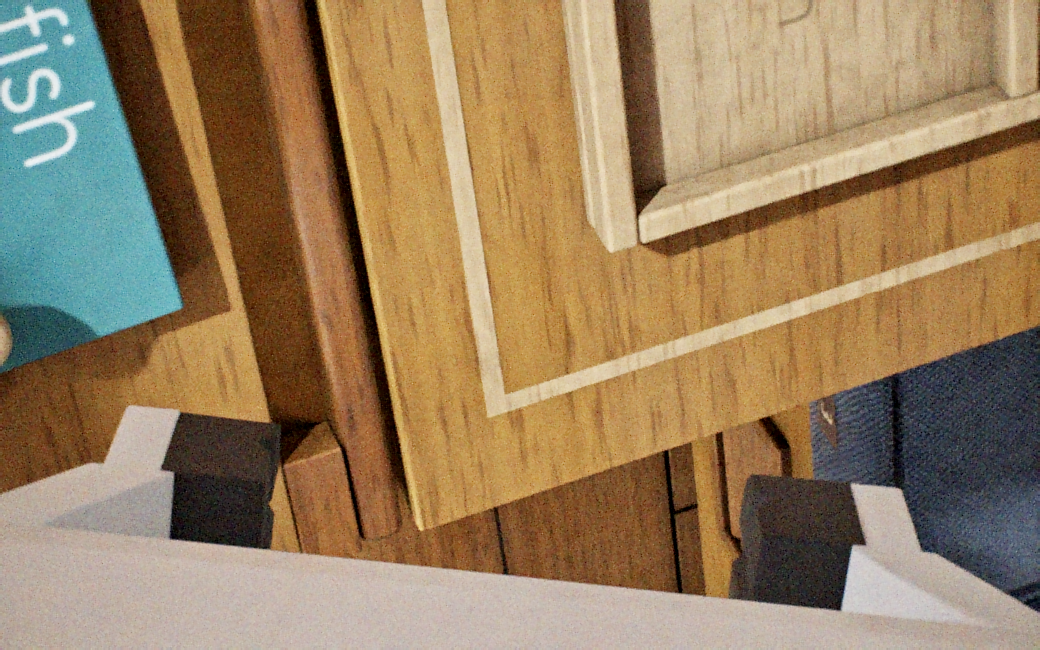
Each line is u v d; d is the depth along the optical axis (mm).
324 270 606
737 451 1482
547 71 596
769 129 620
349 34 572
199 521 236
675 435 674
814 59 613
